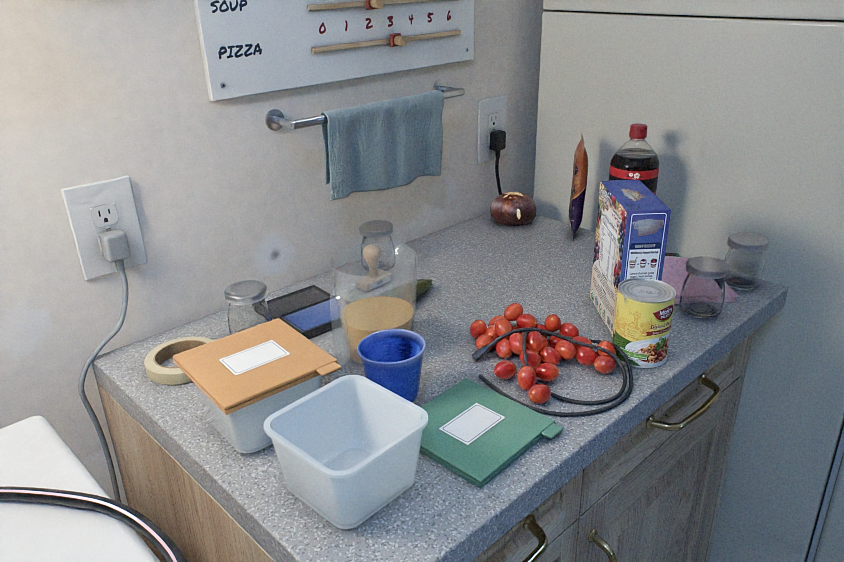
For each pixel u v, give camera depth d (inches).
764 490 54.69
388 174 47.87
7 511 28.63
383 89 49.12
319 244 49.22
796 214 46.46
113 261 38.16
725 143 48.35
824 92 43.10
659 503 46.06
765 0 43.88
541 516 35.21
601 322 42.29
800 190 45.81
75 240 37.41
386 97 49.52
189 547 36.81
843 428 49.21
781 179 46.44
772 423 52.40
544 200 61.41
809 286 47.31
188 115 39.86
